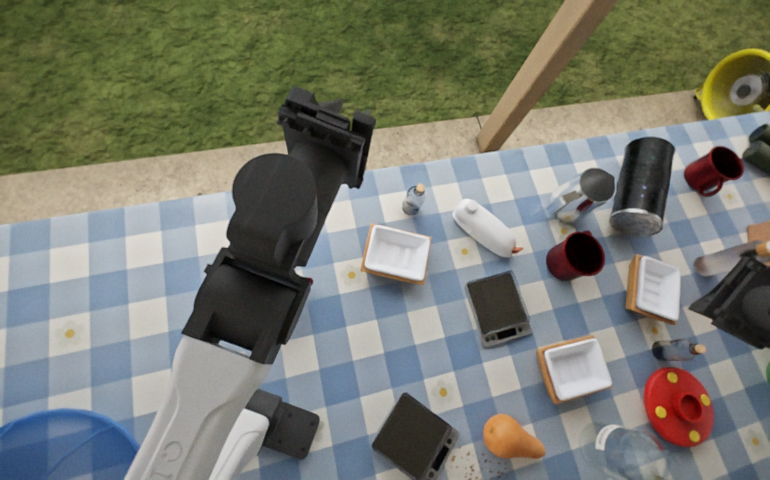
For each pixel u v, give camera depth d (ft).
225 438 1.008
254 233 0.859
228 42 5.934
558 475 2.320
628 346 2.650
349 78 6.073
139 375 2.144
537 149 3.054
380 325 2.435
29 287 2.196
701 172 3.040
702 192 3.121
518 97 4.709
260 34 6.073
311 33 6.233
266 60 5.939
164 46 5.738
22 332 2.122
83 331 2.169
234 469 1.441
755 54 5.821
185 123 5.299
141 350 2.184
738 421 2.604
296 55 6.054
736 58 6.120
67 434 1.819
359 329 2.407
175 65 5.667
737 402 2.645
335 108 1.453
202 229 2.450
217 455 0.992
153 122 5.336
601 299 2.730
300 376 2.270
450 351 2.452
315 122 1.126
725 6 8.132
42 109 5.149
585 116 6.454
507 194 2.881
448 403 2.351
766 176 3.343
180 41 5.808
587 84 6.688
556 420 2.419
